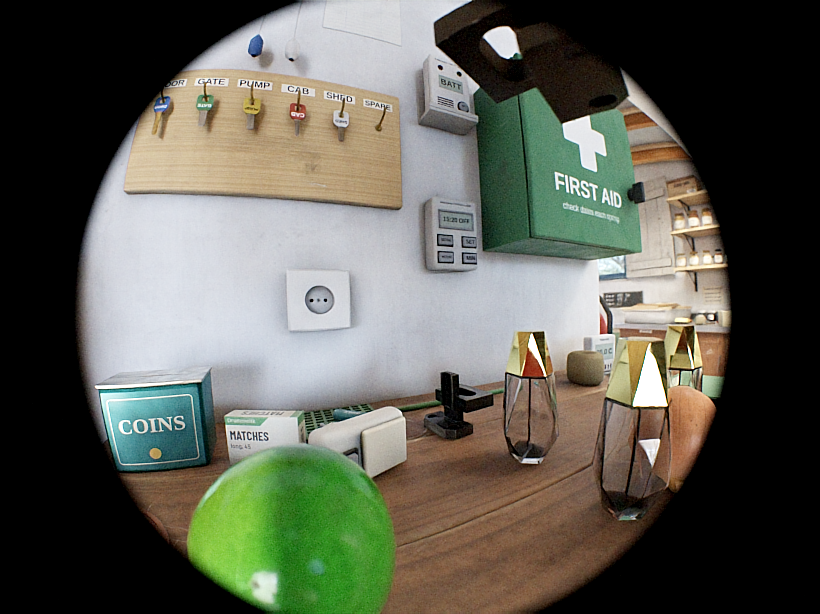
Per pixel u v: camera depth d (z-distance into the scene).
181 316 0.355
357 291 0.449
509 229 0.474
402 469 0.260
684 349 0.237
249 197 0.386
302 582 0.074
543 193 0.432
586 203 0.476
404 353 0.481
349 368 0.444
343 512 0.094
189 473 0.241
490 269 0.550
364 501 0.104
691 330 0.236
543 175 0.432
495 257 0.555
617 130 0.531
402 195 0.478
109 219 0.313
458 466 0.261
